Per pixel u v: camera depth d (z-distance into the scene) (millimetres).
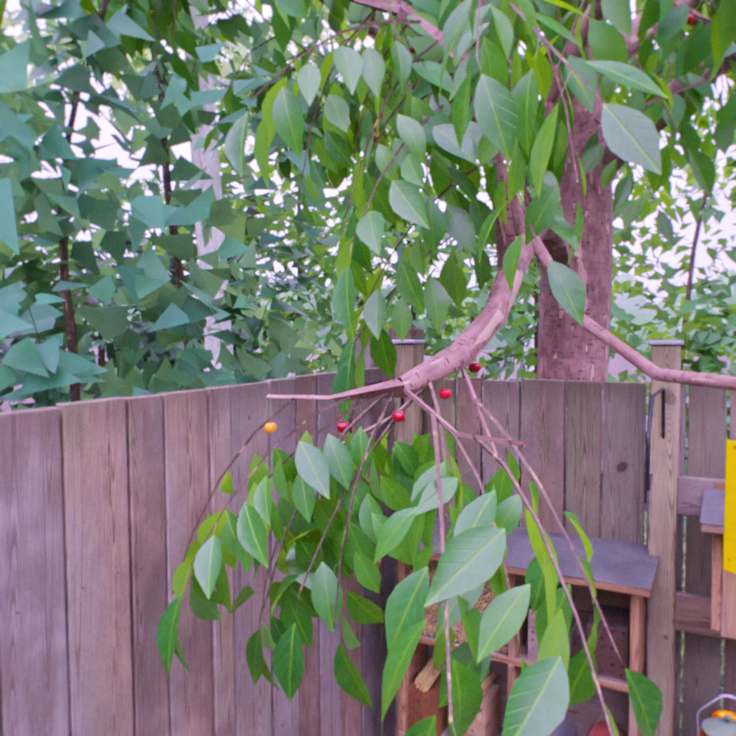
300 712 1665
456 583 715
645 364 1178
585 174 2123
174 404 1273
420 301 1271
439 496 855
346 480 1061
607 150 2217
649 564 1579
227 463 1403
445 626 740
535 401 1862
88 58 1830
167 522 1265
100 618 1134
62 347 9171
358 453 1096
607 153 2217
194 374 2368
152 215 1677
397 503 1095
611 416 1767
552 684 622
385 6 1533
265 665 1193
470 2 925
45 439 1035
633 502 1751
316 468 1025
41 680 1038
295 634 1041
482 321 1249
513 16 1005
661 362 1593
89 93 1804
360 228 1113
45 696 1045
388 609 803
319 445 1711
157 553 1242
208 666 1370
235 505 1434
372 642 1982
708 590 1677
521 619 690
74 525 1086
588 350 2248
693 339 8488
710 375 1053
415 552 924
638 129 817
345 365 1270
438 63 1284
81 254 2223
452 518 898
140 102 2763
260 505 983
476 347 1205
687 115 1765
